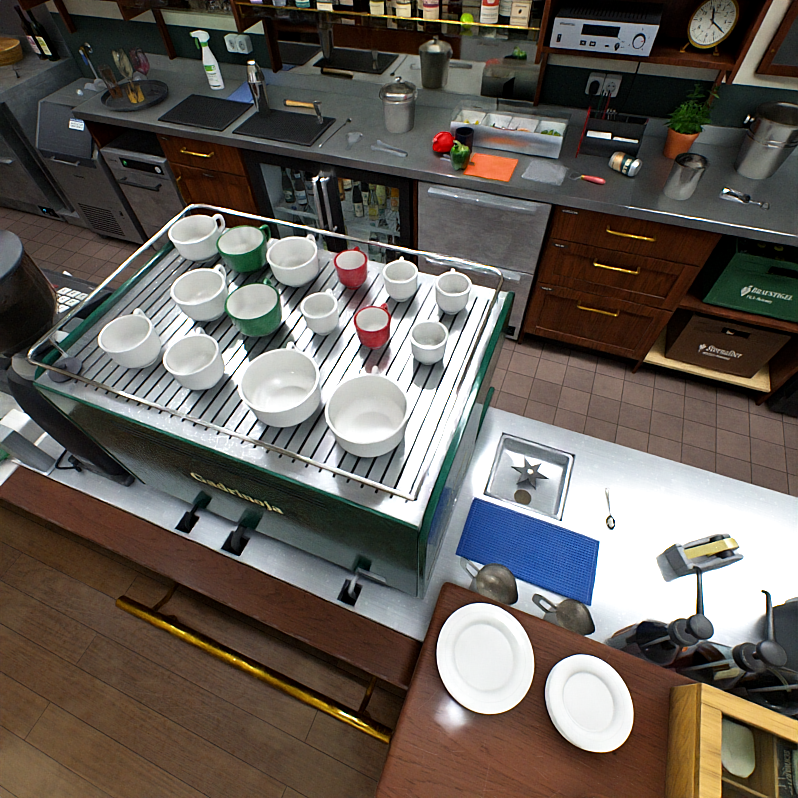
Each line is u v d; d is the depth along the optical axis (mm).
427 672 703
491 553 1017
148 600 1860
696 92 1736
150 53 2678
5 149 2970
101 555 1974
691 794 557
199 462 734
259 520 904
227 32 2416
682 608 942
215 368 693
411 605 966
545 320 2351
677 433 2205
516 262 2140
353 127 2202
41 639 1792
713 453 2137
